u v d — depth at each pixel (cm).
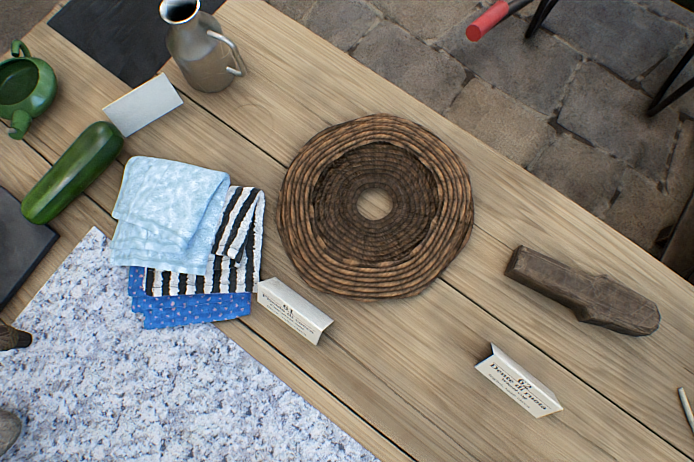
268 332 51.6
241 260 51.6
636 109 144.2
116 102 54.4
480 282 53.1
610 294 48.6
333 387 50.0
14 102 59.0
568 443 48.3
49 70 57.5
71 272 53.3
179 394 49.7
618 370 50.3
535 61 148.8
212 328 51.6
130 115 56.5
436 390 49.9
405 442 48.5
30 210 51.1
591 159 139.8
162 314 51.3
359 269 51.6
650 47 150.8
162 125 58.6
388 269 51.8
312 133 58.2
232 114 58.9
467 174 55.6
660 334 51.3
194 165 57.1
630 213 135.1
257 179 56.6
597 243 54.2
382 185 55.3
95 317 51.9
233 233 50.5
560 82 146.8
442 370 50.5
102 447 48.2
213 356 50.8
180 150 57.6
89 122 58.8
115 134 53.6
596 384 50.0
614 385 49.9
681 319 51.8
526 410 49.3
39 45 62.1
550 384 50.0
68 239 54.6
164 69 60.8
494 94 145.7
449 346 51.2
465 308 52.3
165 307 51.2
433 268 52.4
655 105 142.1
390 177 56.0
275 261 53.8
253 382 50.0
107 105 59.4
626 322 47.9
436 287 52.9
